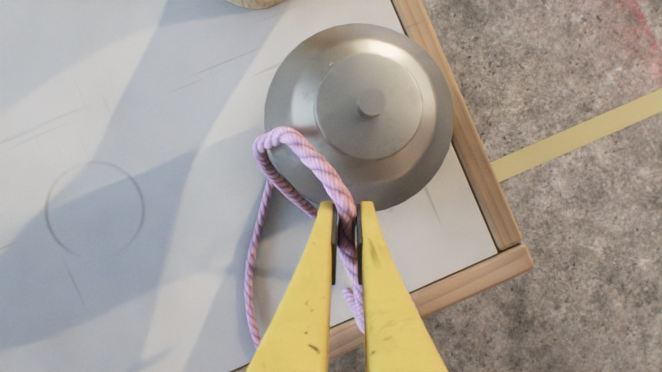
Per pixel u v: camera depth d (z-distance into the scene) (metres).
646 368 1.242
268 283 0.361
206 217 0.360
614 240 1.243
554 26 1.245
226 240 0.360
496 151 1.234
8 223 0.354
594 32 1.249
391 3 0.369
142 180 0.358
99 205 0.357
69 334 0.355
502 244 0.368
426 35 0.368
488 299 1.227
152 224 0.358
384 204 0.195
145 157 0.359
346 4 0.367
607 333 1.239
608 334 1.239
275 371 0.093
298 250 0.362
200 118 0.361
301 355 0.097
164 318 0.358
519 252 0.369
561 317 1.234
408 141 0.172
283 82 0.189
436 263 0.366
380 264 0.127
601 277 1.240
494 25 1.239
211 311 0.359
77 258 0.356
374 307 0.111
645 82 1.253
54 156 0.356
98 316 0.356
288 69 0.190
